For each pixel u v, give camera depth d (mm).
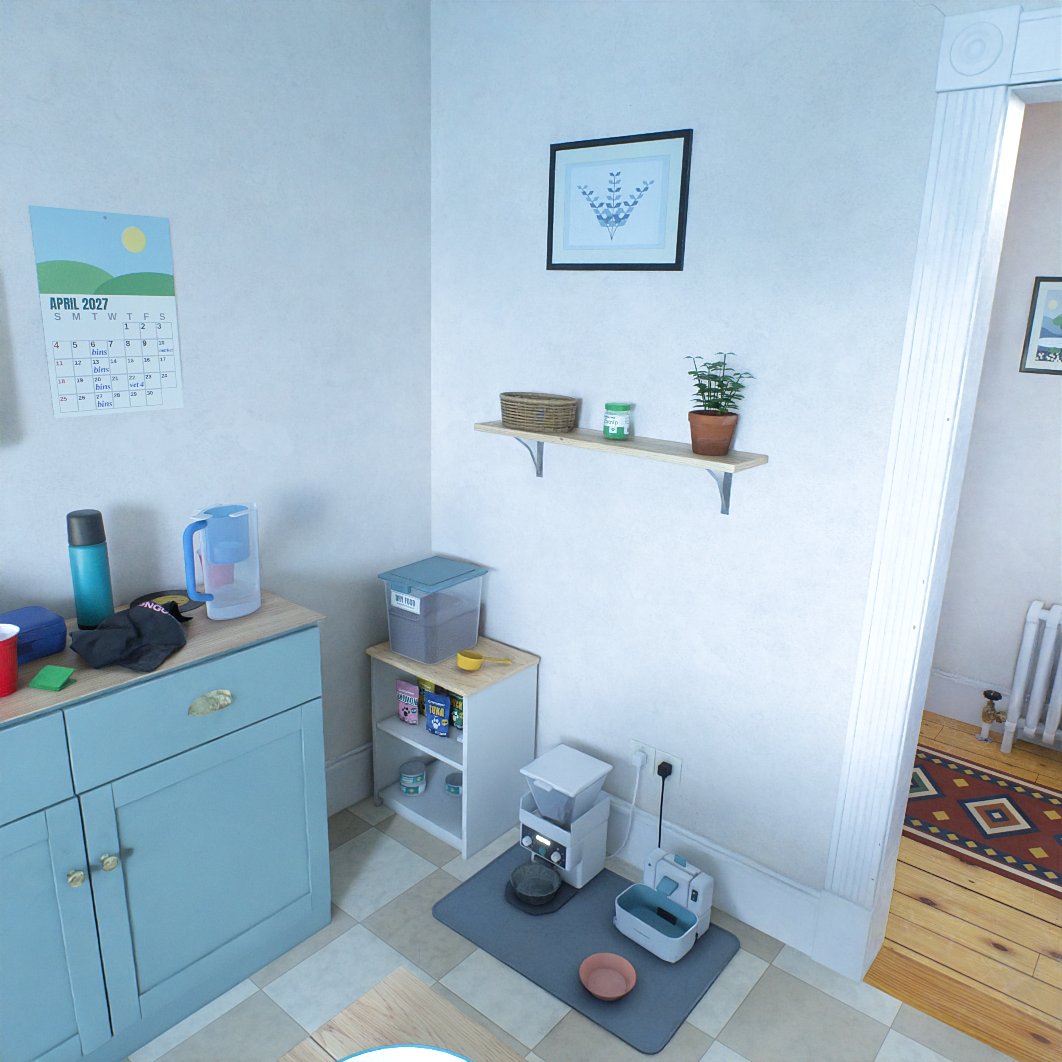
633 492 2251
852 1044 1892
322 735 2035
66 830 1580
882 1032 1926
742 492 2046
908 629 1834
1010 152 1625
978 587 3292
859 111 1713
